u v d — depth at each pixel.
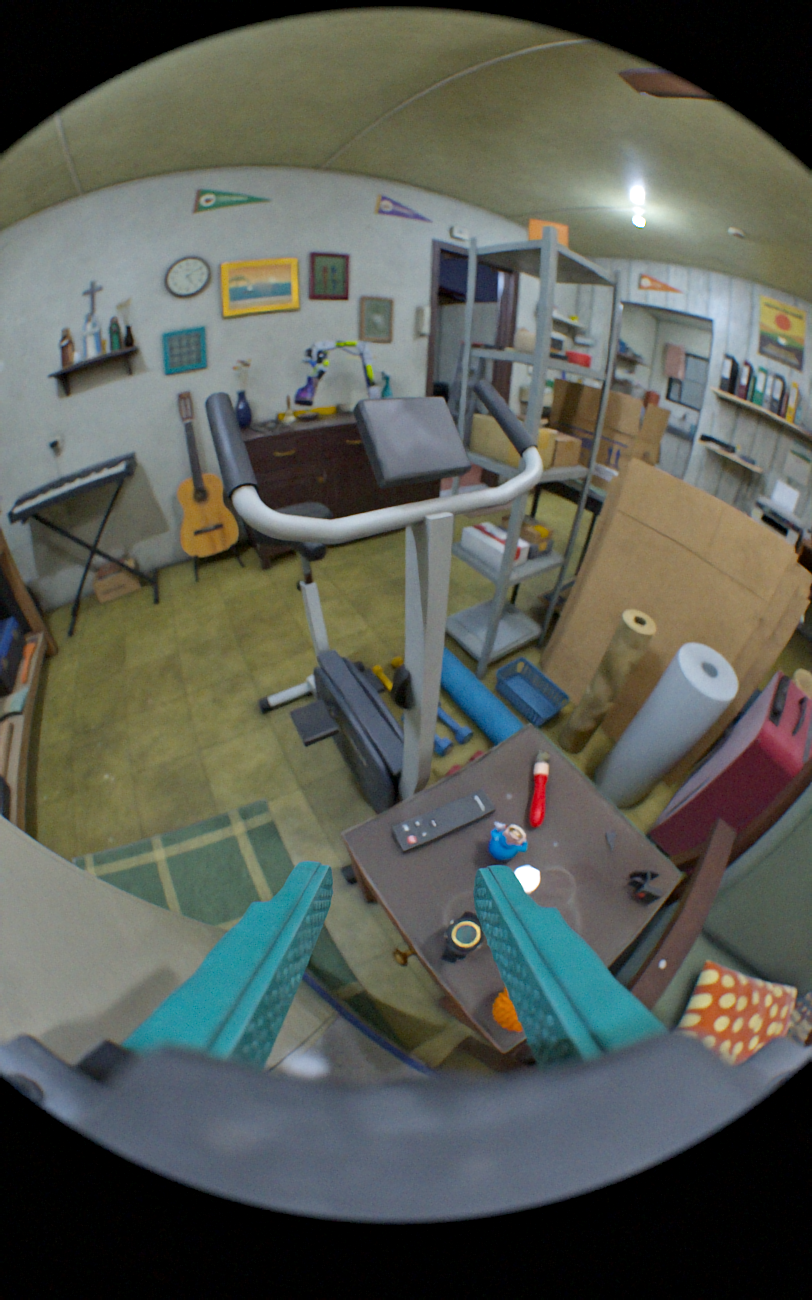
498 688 1.483
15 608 1.402
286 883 0.087
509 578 1.256
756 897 0.330
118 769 1.097
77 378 1.253
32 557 1.583
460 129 0.659
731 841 0.476
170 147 0.461
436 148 0.874
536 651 1.696
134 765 1.124
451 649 1.696
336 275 1.670
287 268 1.504
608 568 1.216
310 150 0.854
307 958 0.064
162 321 1.357
